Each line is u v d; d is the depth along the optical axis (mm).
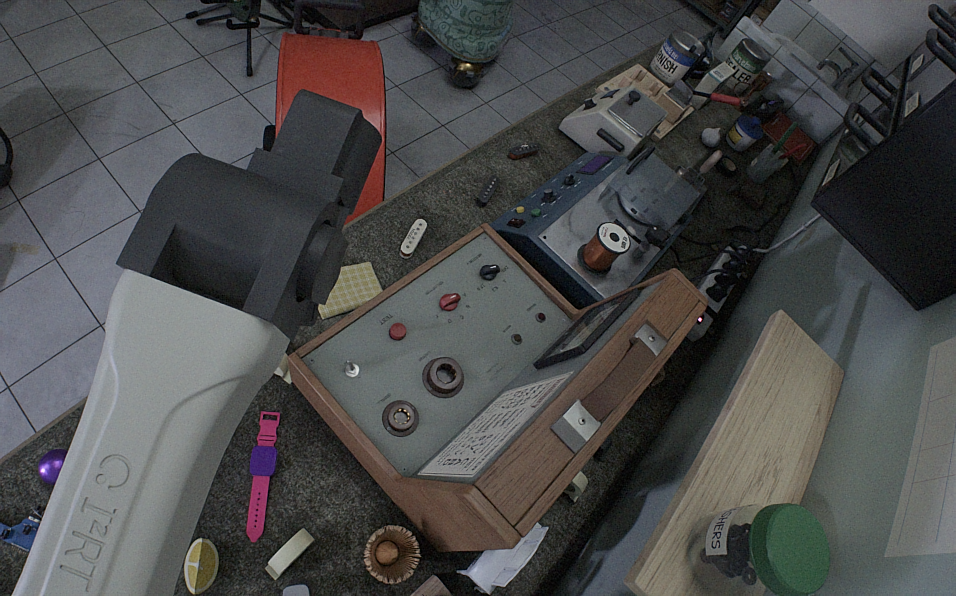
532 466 396
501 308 695
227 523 551
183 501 173
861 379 418
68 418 548
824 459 381
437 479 470
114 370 167
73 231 1444
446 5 2008
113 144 1632
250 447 599
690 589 308
